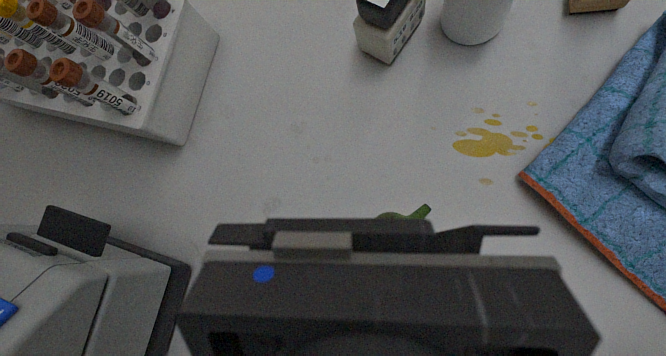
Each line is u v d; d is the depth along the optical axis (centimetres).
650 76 19.8
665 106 18.3
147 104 25.9
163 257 27.7
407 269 8.9
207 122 30.9
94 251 22.7
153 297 24.3
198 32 29.3
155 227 30.3
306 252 9.4
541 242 22.6
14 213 34.8
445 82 26.1
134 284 22.2
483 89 25.3
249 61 31.0
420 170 25.4
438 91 26.1
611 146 20.9
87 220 23.4
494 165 24.2
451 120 25.5
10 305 17.0
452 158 25.0
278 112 29.3
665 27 21.6
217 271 9.4
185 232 29.4
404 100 26.7
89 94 22.7
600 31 24.0
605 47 23.7
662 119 18.0
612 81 21.7
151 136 29.6
